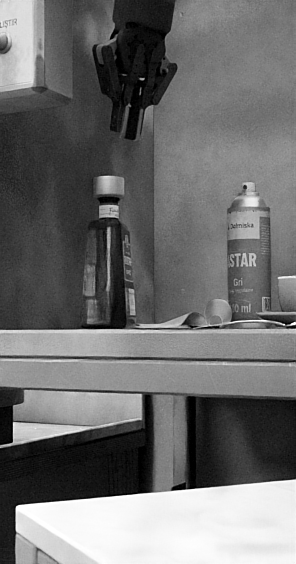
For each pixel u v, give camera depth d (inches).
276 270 57.34
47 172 50.13
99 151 55.33
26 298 48.05
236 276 51.84
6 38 38.48
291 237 56.94
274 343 35.36
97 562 17.42
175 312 60.69
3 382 41.64
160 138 61.74
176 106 61.24
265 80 58.19
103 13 56.16
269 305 52.10
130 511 21.82
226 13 59.70
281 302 44.30
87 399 69.58
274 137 57.75
